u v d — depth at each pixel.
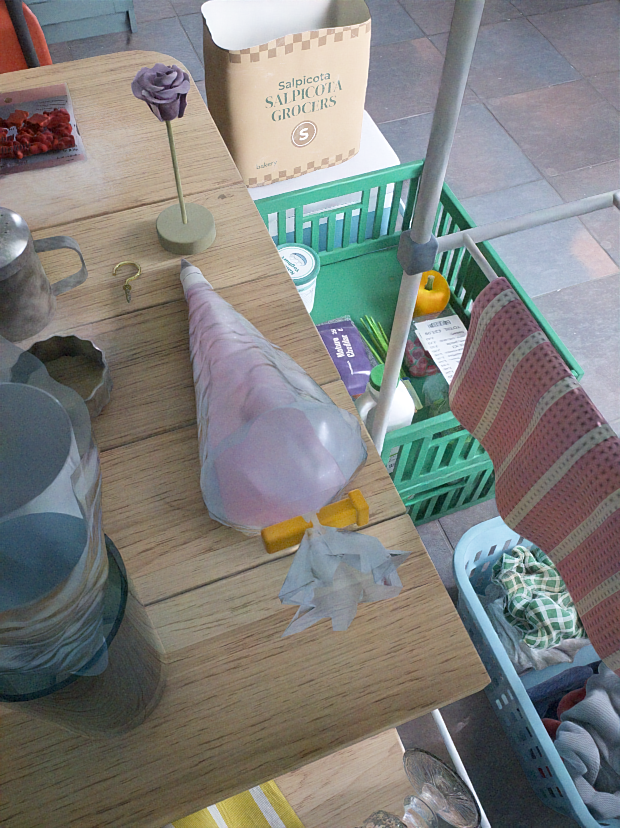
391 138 1.877
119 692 0.411
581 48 2.131
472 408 0.585
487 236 0.548
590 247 1.677
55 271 0.585
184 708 0.407
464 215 1.143
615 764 0.933
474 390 0.568
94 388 0.494
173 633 0.430
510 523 0.558
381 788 0.654
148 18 2.156
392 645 0.429
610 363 1.493
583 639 1.082
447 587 1.222
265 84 1.103
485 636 0.932
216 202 0.635
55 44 2.070
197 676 0.417
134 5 2.193
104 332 0.552
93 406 0.500
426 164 0.468
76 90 0.720
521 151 1.864
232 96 1.107
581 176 1.815
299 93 1.142
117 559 0.454
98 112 0.701
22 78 0.729
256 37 1.186
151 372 0.533
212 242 0.606
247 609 0.439
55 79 0.729
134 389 0.524
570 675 1.085
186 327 0.557
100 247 0.601
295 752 0.396
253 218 0.625
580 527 0.495
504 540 1.065
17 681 0.412
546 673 1.145
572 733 0.925
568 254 1.662
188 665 0.420
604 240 1.691
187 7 2.195
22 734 0.397
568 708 1.021
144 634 0.429
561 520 0.512
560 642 1.028
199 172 0.657
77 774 0.387
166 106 0.492
